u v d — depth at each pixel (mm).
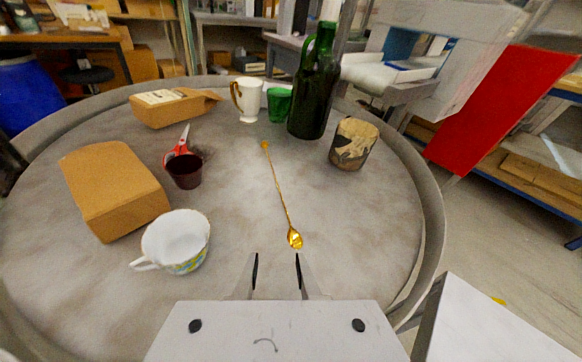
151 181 329
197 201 391
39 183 382
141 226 339
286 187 446
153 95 562
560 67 827
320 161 533
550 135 2858
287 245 342
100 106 600
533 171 1591
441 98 834
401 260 344
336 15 441
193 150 509
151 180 330
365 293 298
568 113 3798
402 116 791
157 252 278
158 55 2583
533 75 887
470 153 1144
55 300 252
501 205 1611
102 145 447
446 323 321
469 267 1169
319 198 432
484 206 1580
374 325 97
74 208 351
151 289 272
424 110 896
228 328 95
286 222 377
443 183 1745
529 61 884
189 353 85
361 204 432
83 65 1510
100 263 289
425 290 269
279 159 520
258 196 418
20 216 329
